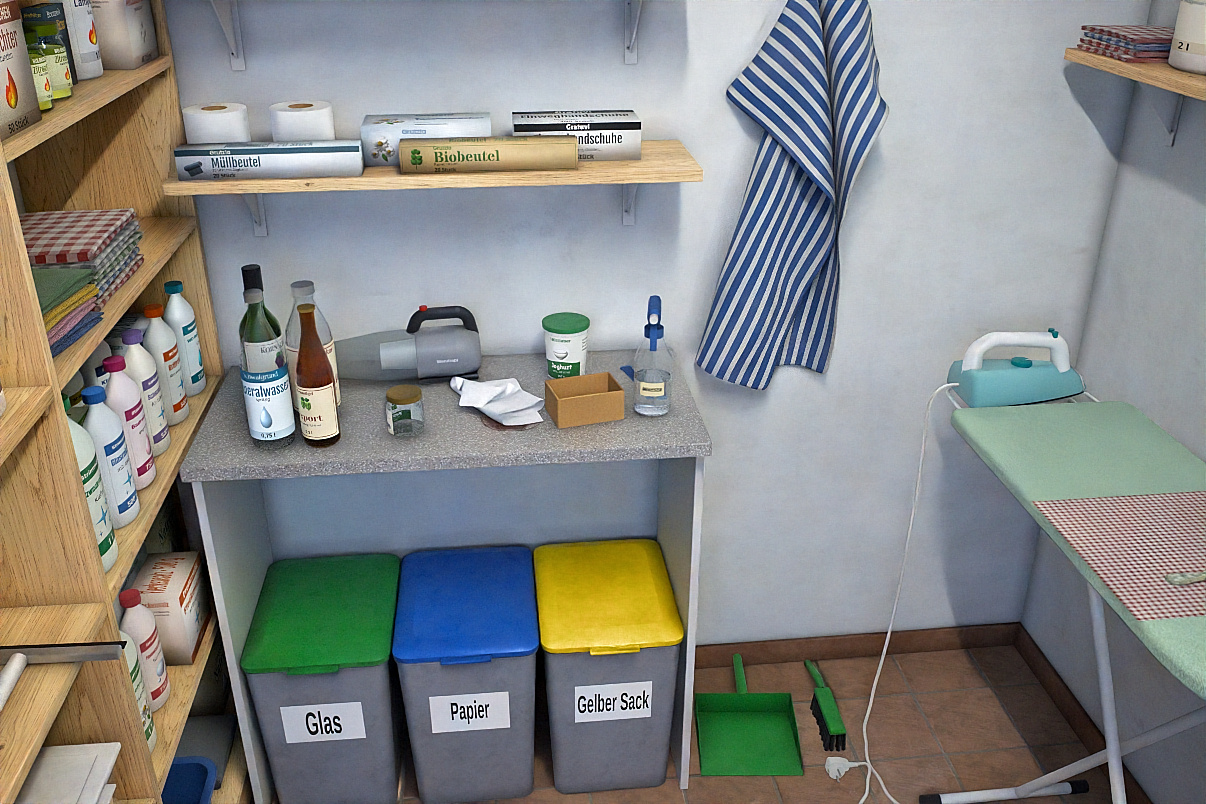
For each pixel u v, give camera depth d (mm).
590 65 2023
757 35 2033
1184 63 1777
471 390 1990
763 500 2497
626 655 2138
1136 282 2183
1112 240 2262
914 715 2535
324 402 1841
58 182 1983
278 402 1830
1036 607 2661
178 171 1795
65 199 1998
